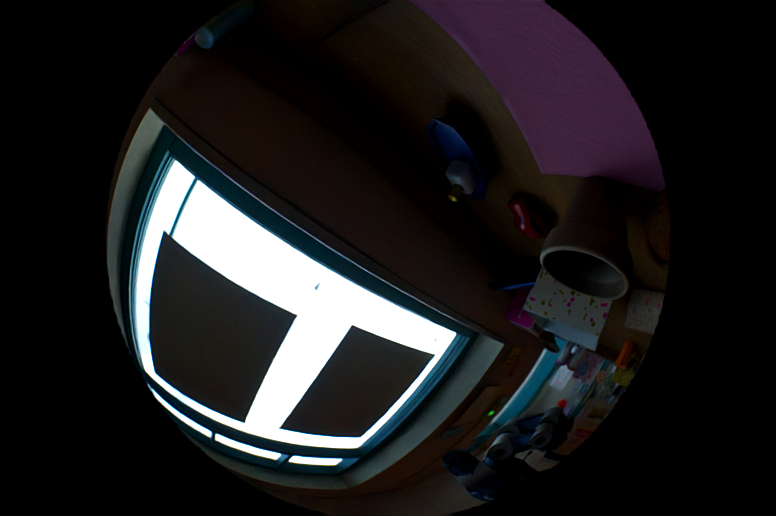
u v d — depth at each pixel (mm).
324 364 567
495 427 1543
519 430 124
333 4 115
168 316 318
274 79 224
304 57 225
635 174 85
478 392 771
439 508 522
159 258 301
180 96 164
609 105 67
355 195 360
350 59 204
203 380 371
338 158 335
